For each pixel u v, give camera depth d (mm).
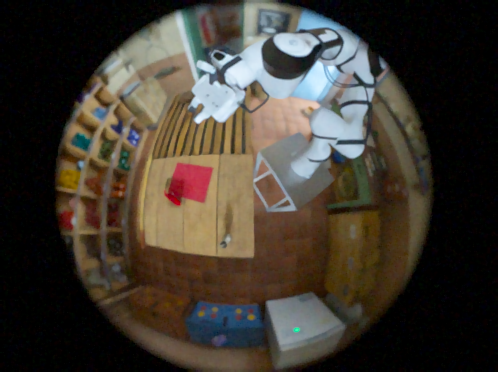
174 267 1211
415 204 362
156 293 946
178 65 1220
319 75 1304
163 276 1160
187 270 1214
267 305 1008
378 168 721
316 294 1124
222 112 208
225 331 645
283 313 821
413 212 377
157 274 1158
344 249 950
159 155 705
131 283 1047
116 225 1122
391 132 587
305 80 1495
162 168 659
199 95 231
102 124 660
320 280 1182
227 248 564
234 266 1254
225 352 513
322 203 1449
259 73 190
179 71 1354
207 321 691
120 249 1029
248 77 197
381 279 543
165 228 575
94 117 518
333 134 295
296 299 1030
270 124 1729
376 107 684
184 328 618
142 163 1548
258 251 1303
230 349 566
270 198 1455
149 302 732
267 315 918
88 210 669
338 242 1076
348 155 317
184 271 1206
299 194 602
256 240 1335
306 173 594
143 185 630
